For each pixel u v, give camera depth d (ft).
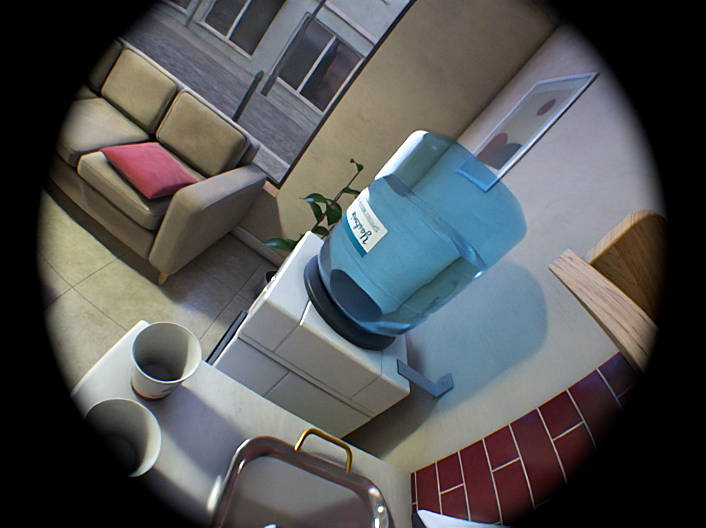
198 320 4.587
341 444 1.283
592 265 0.791
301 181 6.153
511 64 4.768
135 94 4.560
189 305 4.670
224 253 6.176
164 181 3.861
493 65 4.820
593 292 0.678
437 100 5.205
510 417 1.293
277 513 0.961
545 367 1.308
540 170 2.395
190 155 4.944
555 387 1.198
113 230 3.995
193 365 0.990
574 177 1.948
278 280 1.631
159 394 0.931
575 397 1.066
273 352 1.633
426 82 5.090
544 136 2.671
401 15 4.936
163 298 4.417
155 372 1.061
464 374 1.737
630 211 1.361
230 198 4.438
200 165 5.011
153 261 4.075
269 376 1.721
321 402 1.778
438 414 1.695
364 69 5.102
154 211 3.793
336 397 1.763
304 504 1.052
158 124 4.844
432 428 1.658
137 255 4.617
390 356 1.810
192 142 4.859
